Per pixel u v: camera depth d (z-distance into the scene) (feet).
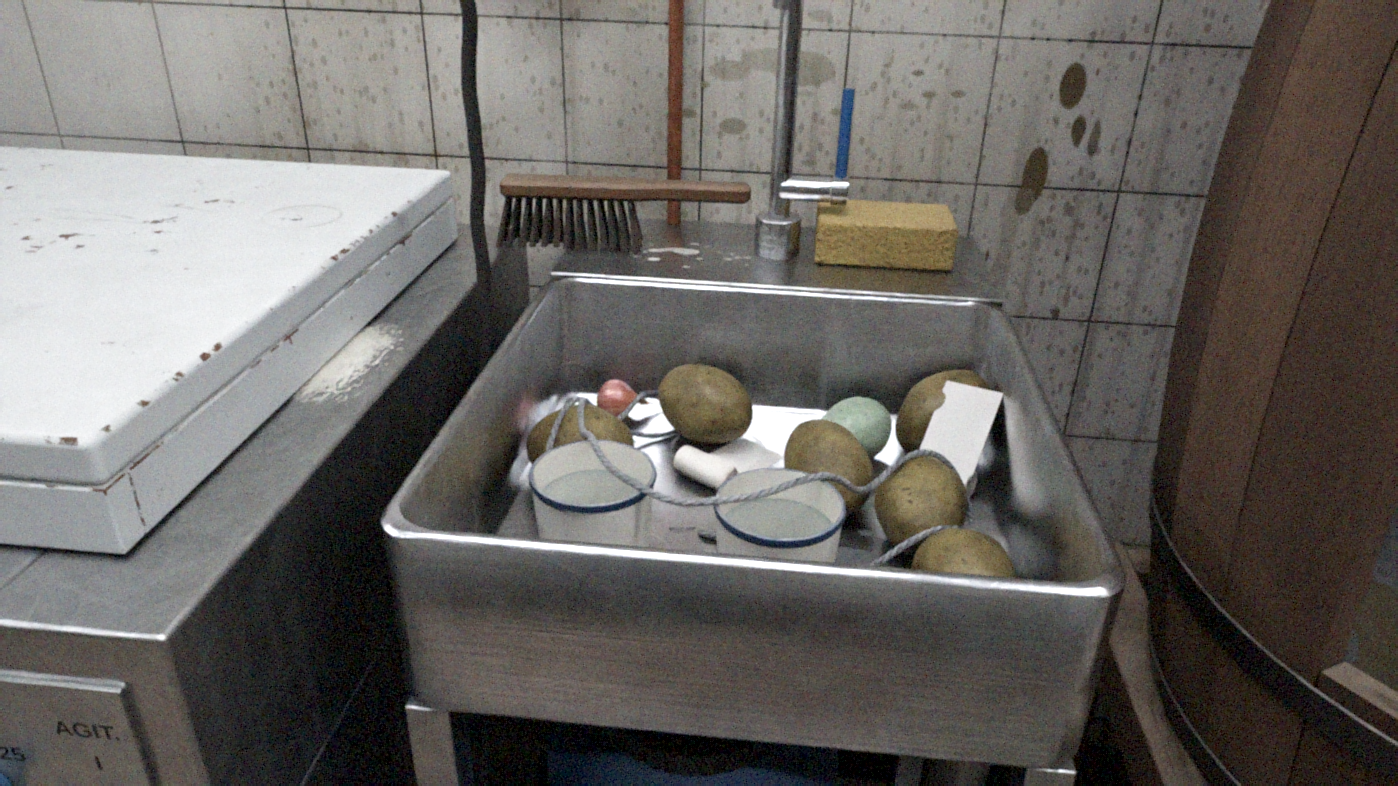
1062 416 3.899
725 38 3.370
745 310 3.078
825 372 3.149
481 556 1.852
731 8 3.324
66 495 1.708
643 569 1.827
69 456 1.667
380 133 3.649
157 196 2.914
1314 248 1.902
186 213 2.775
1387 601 2.991
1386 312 1.771
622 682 1.963
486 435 2.457
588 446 2.329
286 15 3.485
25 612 1.627
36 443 1.664
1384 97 1.744
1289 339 1.977
